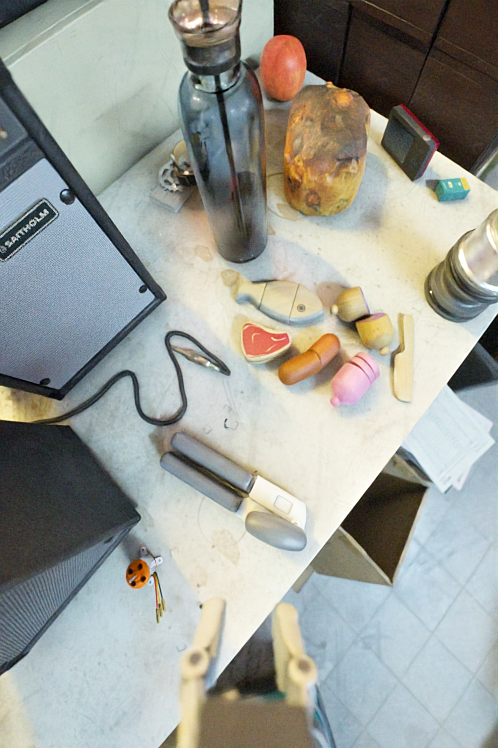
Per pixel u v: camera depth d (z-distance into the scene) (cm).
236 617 29.5
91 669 28.7
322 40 46.8
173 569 30.9
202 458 30.4
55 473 25.3
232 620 29.5
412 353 35.1
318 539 31.1
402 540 63.8
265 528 26.2
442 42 36.3
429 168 42.9
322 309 36.3
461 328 36.3
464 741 85.3
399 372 34.6
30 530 18.6
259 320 37.7
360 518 92.3
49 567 18.0
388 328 32.6
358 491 32.1
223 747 5.8
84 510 24.6
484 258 27.8
